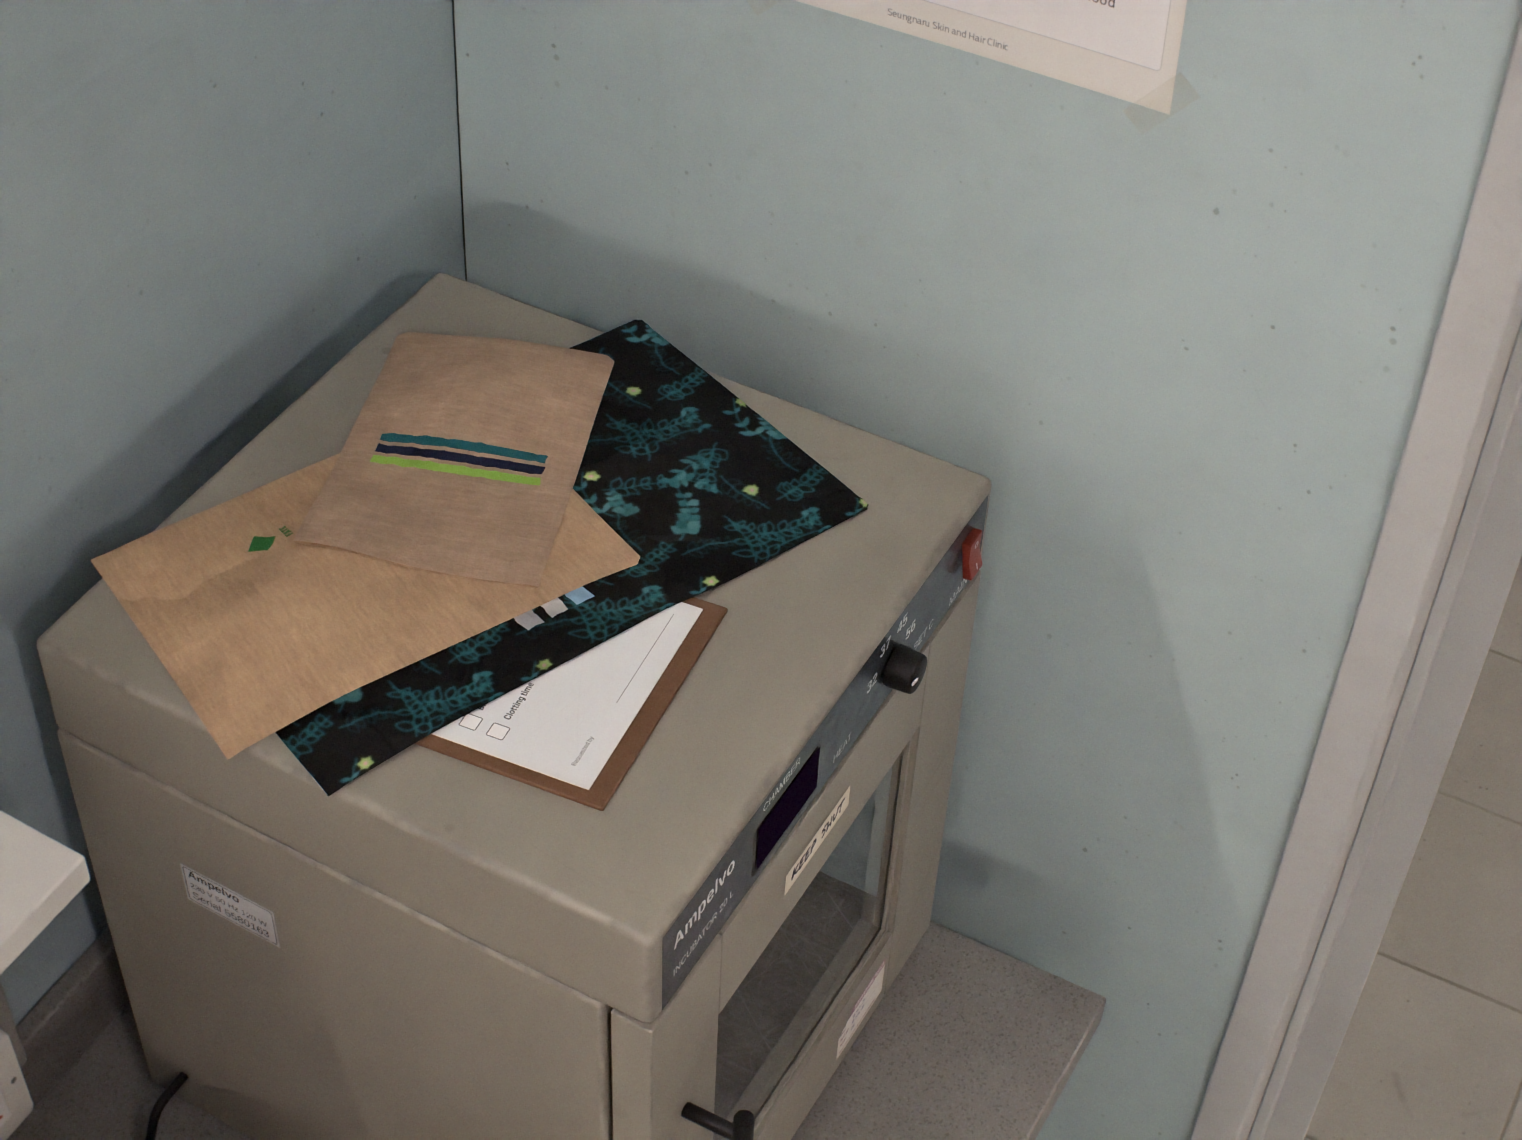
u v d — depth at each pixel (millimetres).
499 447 1396
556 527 1347
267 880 1302
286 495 1360
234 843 1295
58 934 1559
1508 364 1440
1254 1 1281
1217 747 1657
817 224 1546
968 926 1928
